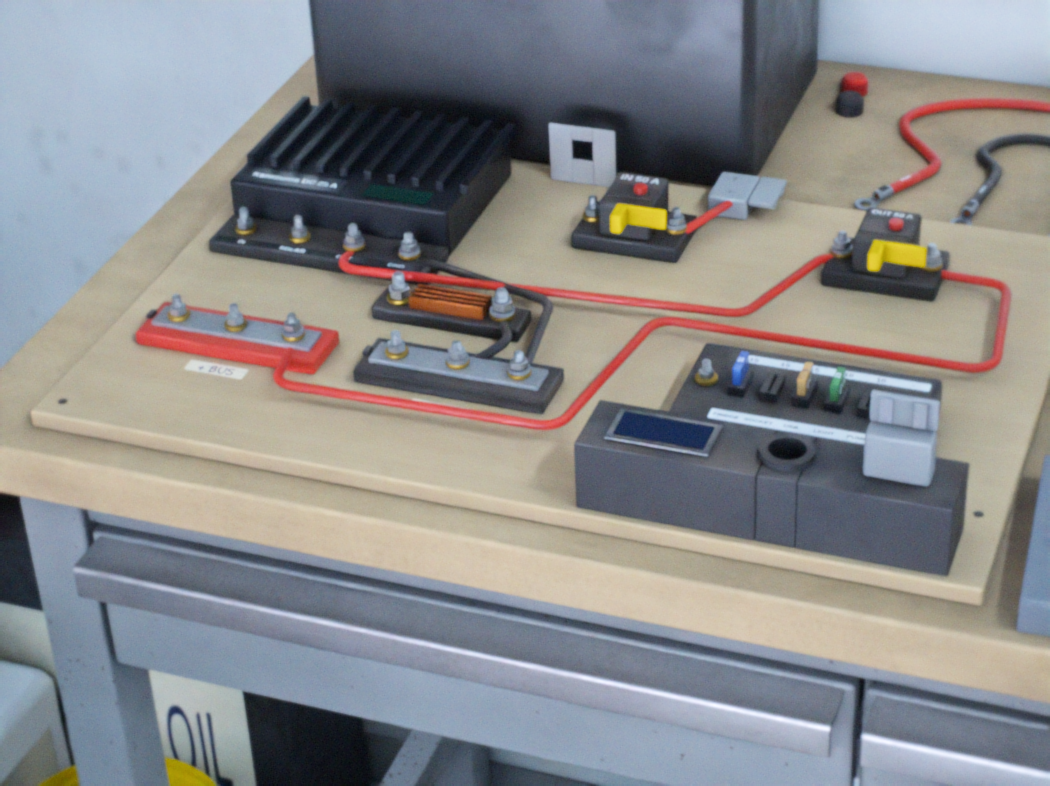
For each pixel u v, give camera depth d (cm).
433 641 131.5
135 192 206.6
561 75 157.5
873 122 165.7
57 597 145.7
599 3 153.4
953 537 119.0
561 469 129.2
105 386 138.4
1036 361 136.4
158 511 133.6
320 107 159.2
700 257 148.3
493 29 157.4
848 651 120.9
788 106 164.3
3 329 222.2
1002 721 123.9
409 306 142.8
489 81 159.9
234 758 215.6
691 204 154.2
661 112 156.3
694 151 157.1
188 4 193.1
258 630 135.9
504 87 159.7
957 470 120.0
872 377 131.7
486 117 161.6
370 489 130.1
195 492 131.7
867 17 171.7
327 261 148.2
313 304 145.4
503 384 134.8
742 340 139.7
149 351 141.5
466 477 128.9
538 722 136.7
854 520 119.7
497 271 147.8
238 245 150.2
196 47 195.3
